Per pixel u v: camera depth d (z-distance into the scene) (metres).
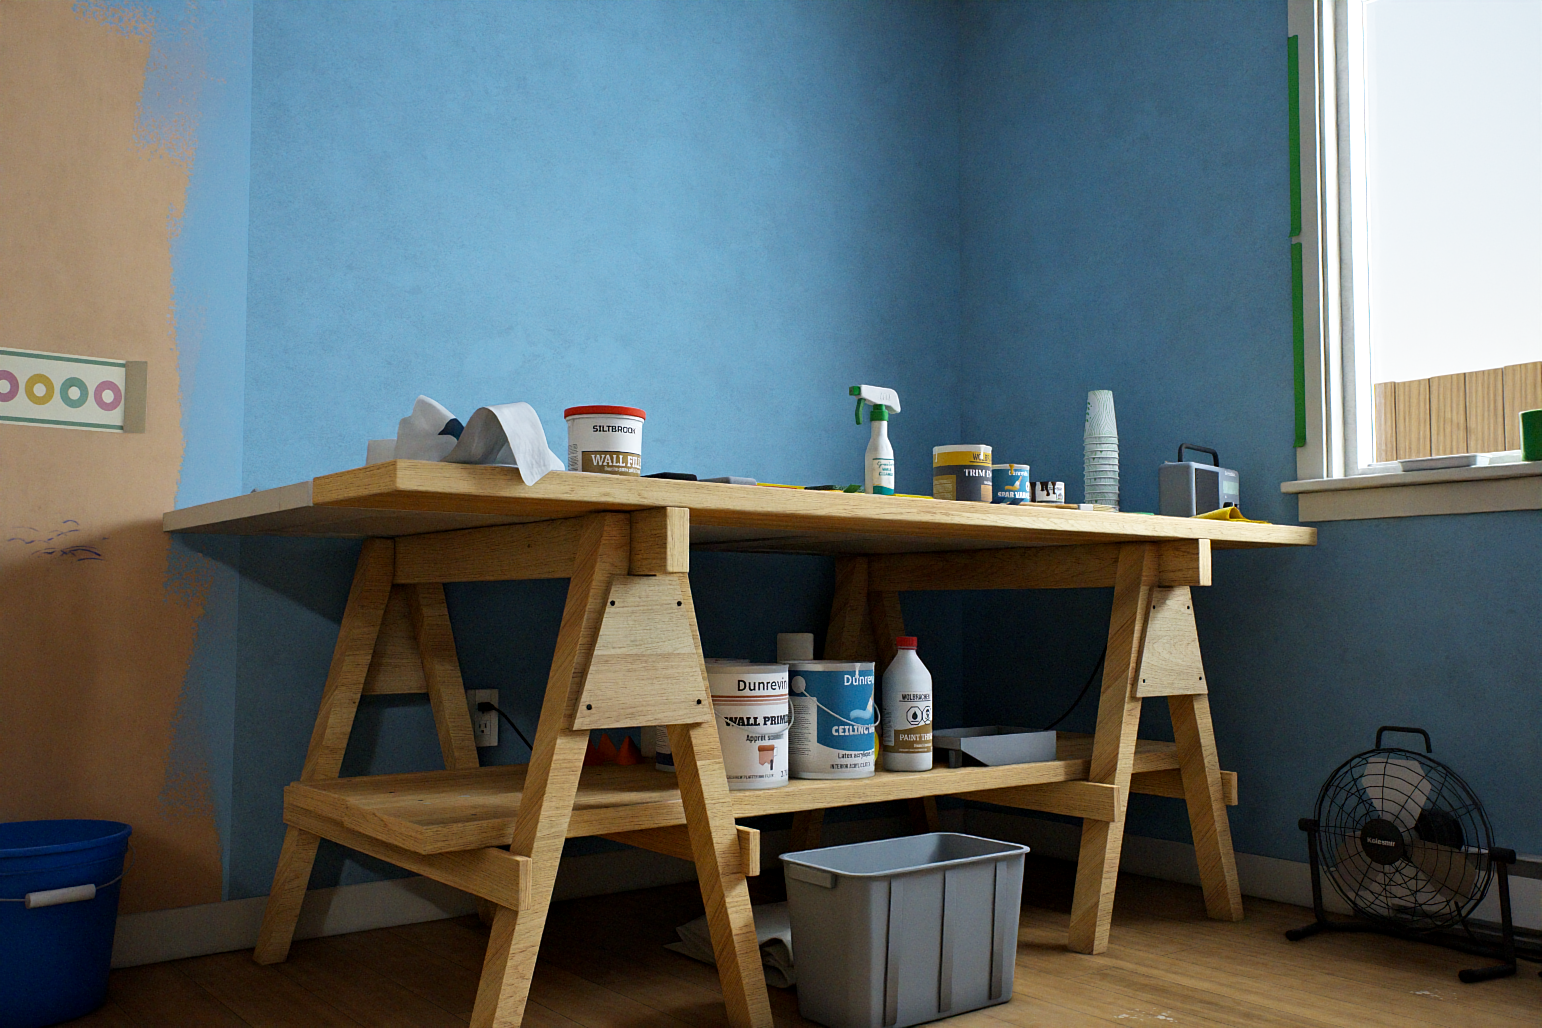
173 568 2.425
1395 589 2.717
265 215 2.560
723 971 1.974
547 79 2.954
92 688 2.335
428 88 2.779
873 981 1.942
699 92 3.208
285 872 2.384
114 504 2.371
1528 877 2.498
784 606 3.285
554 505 1.779
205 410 2.473
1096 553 2.721
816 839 3.120
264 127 2.568
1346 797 2.602
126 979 2.262
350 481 1.676
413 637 2.605
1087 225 3.381
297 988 2.202
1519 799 2.517
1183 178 3.161
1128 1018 2.046
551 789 1.767
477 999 1.746
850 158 3.499
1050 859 3.353
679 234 3.150
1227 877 2.681
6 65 2.307
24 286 2.304
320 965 2.343
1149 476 3.199
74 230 2.356
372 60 2.708
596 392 2.988
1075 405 3.385
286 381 2.567
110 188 2.396
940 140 3.711
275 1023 2.016
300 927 2.518
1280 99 2.971
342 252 2.648
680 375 3.130
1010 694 3.515
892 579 3.197
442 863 1.891
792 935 2.047
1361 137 2.921
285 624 2.541
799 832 3.126
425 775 2.284
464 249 2.809
